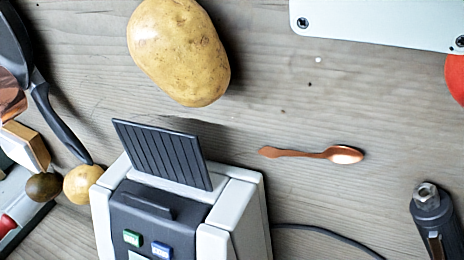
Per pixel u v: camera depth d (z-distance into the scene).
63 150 0.615
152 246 0.350
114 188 0.389
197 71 0.247
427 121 0.250
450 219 0.264
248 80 0.305
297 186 0.374
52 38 0.395
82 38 0.369
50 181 0.678
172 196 0.363
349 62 0.249
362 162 0.309
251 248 0.384
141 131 0.338
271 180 0.388
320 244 0.434
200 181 0.351
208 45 0.245
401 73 0.235
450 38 0.155
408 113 0.253
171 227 0.339
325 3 0.174
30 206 0.730
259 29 0.265
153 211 0.344
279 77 0.288
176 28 0.227
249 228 0.364
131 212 0.362
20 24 0.381
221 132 0.370
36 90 0.435
